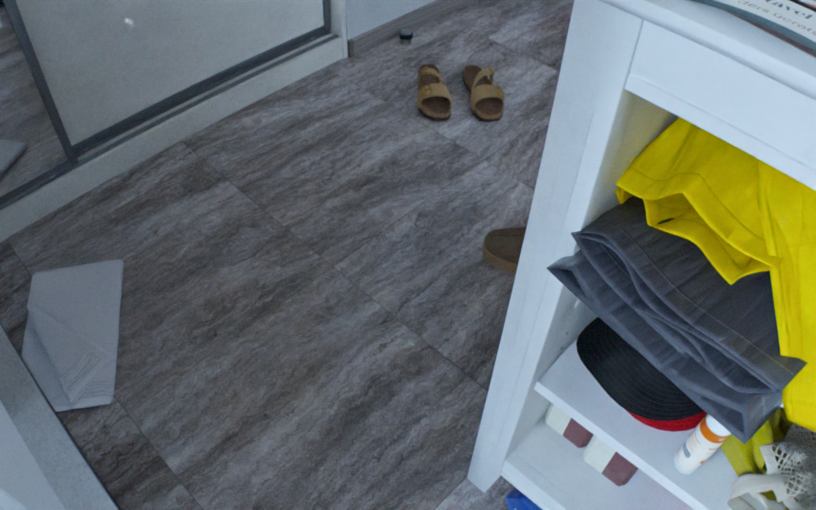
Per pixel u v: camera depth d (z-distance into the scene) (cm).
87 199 144.5
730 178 47.6
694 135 49.8
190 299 125.4
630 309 51.6
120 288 124.9
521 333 68.3
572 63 44.6
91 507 73.1
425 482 101.5
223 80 167.2
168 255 133.3
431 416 109.9
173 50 149.7
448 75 184.7
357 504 98.5
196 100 160.6
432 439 106.9
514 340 69.7
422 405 111.3
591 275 52.9
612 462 82.9
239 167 153.6
